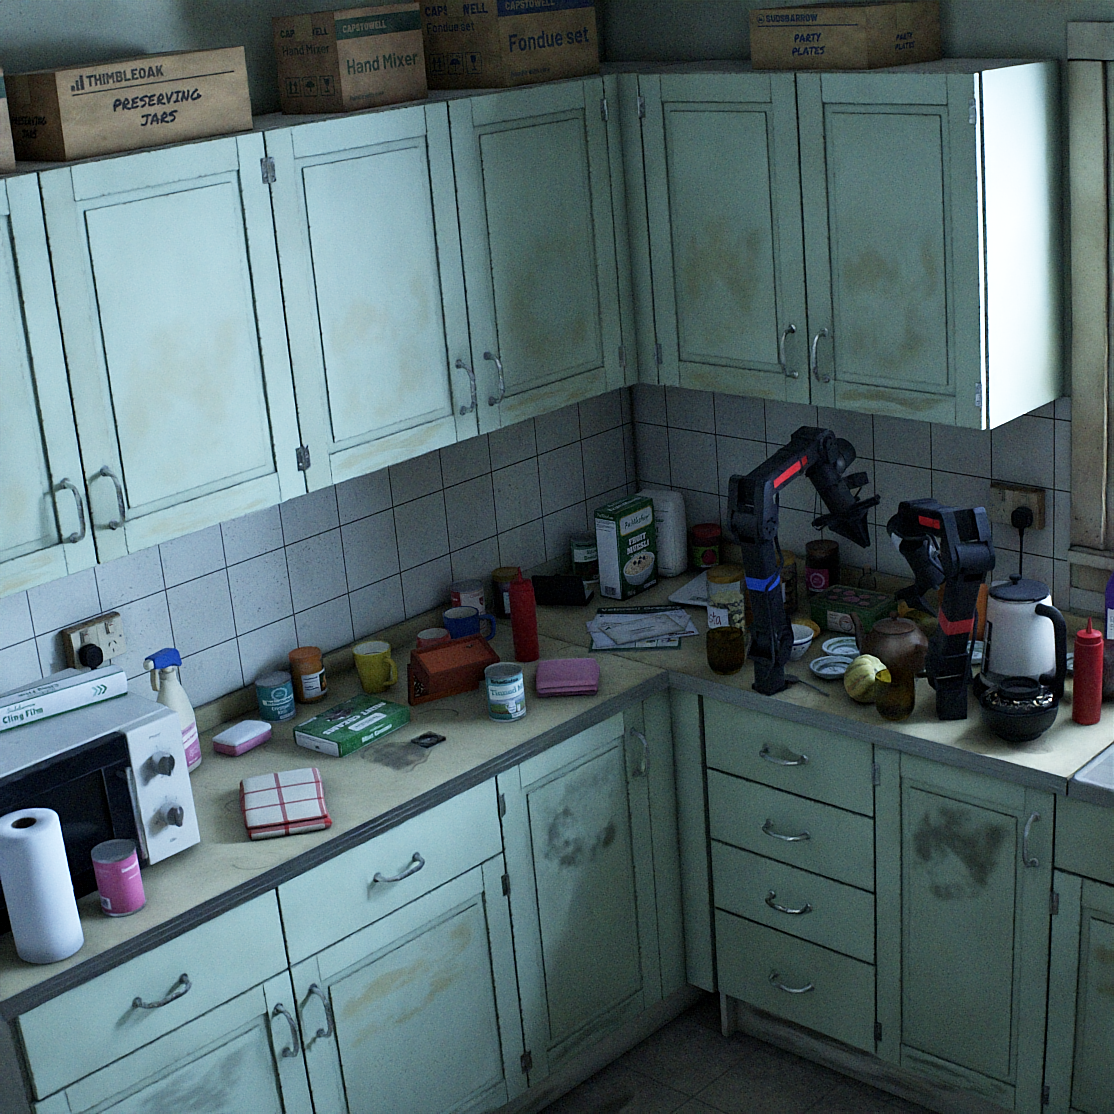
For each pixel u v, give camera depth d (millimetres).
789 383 3702
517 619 3847
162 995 2952
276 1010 3141
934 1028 3554
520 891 3567
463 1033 3518
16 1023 2759
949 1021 3521
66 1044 2822
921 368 3465
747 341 3750
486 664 3610
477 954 3509
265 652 3760
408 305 3468
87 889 2991
